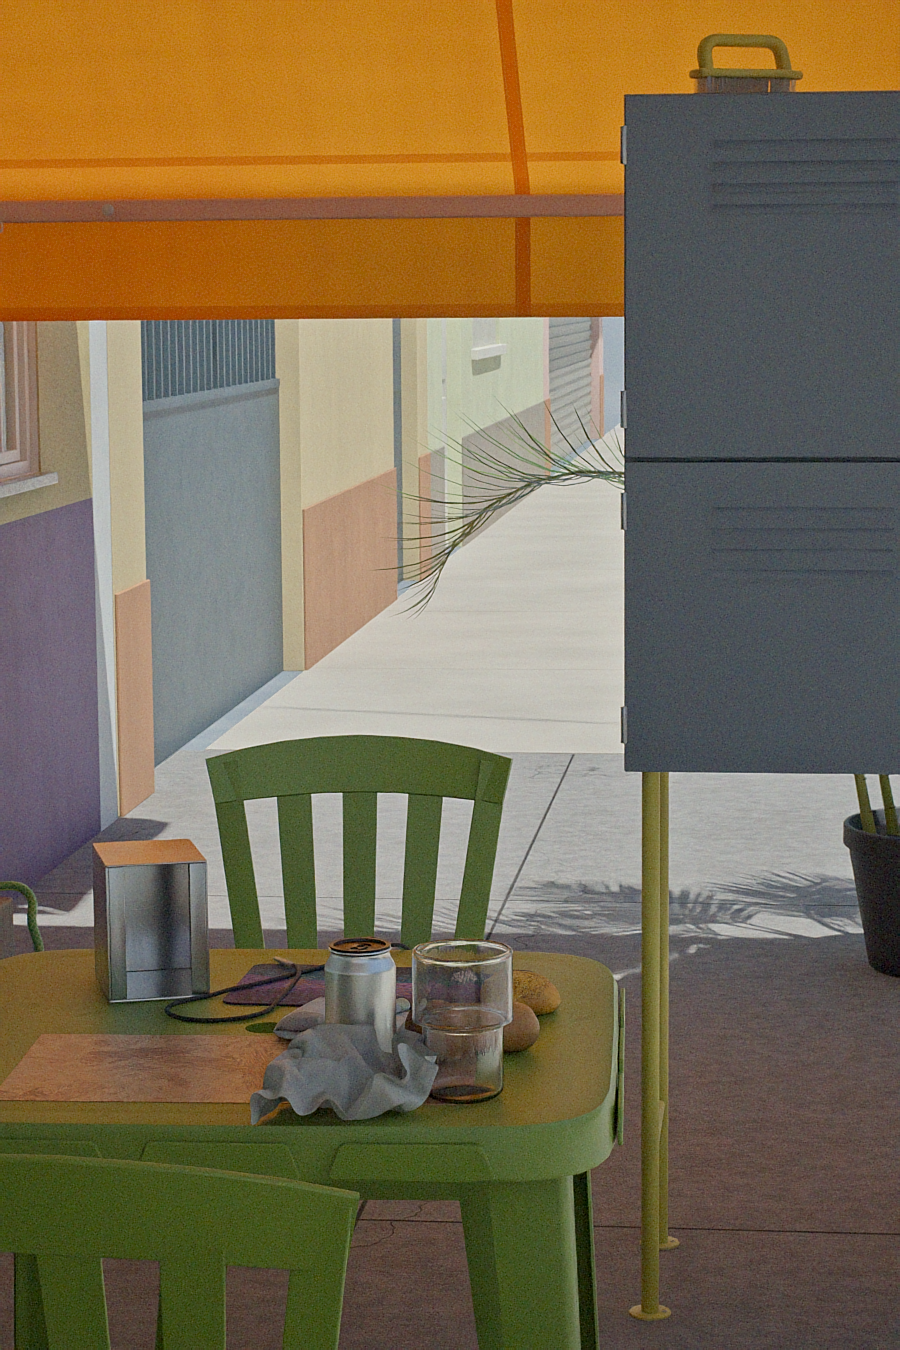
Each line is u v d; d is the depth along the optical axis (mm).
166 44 5518
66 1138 2551
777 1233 4438
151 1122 2552
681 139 3825
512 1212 2575
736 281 3841
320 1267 1949
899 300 3821
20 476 6972
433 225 5809
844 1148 4875
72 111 5677
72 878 7182
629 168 3838
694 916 6692
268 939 6488
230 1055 2770
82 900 6921
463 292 5817
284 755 3766
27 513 7027
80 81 5610
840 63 5435
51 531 7257
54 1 5452
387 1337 4009
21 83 5625
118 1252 1951
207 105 5638
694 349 3859
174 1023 2897
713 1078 5315
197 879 2982
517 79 5526
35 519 7102
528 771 8730
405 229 5815
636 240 3849
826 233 3820
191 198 5838
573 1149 2553
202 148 5734
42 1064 2742
